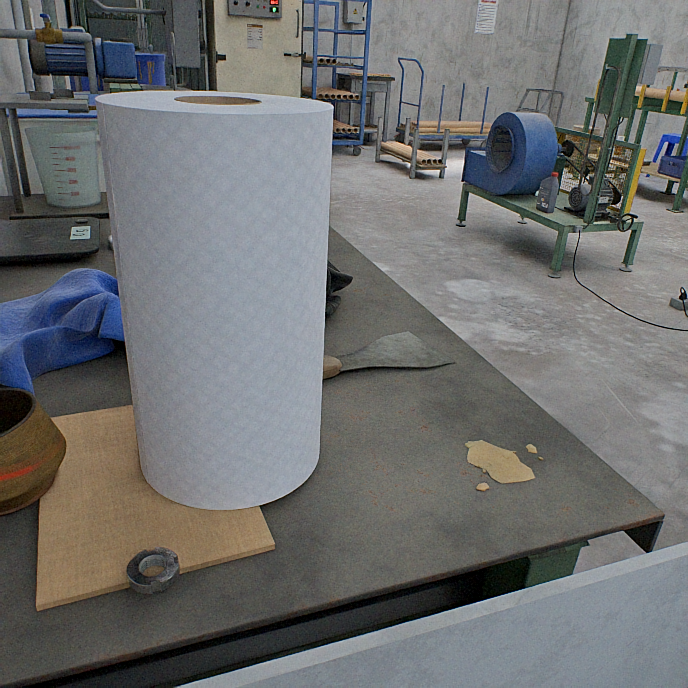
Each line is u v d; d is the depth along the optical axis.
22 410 0.387
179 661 0.424
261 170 0.285
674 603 0.367
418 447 0.447
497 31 7.807
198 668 0.434
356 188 5.208
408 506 0.389
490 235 4.092
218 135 0.271
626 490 0.414
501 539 0.366
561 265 3.586
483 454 0.441
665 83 6.727
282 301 0.322
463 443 0.454
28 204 0.963
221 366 0.324
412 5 7.307
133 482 0.389
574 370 2.392
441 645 0.303
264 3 5.518
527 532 0.373
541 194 3.486
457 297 3.034
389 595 0.478
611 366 2.440
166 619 0.304
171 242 0.294
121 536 0.346
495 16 7.707
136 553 0.336
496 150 3.883
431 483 0.410
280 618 0.311
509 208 3.690
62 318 0.586
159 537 0.347
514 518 0.384
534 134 3.519
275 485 0.375
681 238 4.291
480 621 0.307
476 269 3.438
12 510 0.359
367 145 7.482
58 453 0.367
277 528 0.365
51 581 0.315
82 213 0.933
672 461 1.878
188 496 0.367
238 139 0.274
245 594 0.320
